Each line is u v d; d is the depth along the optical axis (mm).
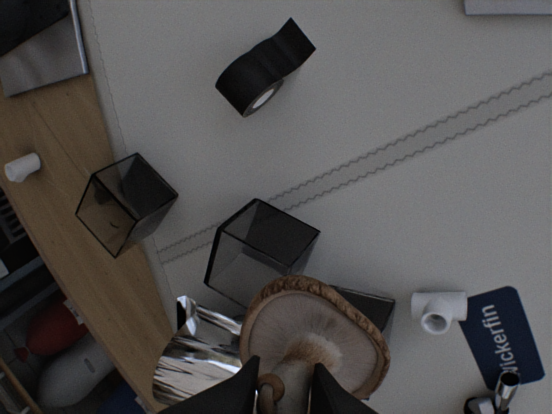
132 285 643
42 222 692
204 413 105
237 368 471
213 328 510
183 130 484
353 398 129
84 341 2034
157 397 486
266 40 385
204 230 530
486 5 299
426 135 374
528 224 363
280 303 188
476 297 413
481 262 397
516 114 332
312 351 178
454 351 449
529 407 434
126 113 510
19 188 688
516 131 337
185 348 482
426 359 469
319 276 485
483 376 445
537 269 374
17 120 618
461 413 479
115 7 455
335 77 388
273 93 411
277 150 444
